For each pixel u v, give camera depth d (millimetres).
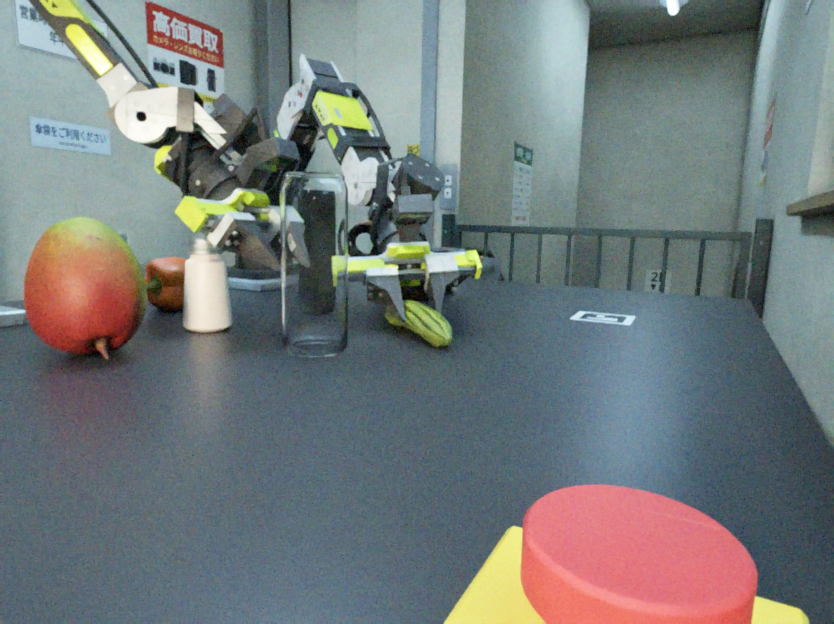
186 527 238
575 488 117
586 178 4697
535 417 385
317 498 265
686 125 4290
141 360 509
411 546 228
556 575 90
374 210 731
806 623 115
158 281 761
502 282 1272
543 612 93
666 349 611
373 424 363
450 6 2040
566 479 292
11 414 365
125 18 1950
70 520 241
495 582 124
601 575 88
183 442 327
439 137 2127
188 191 642
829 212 841
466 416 383
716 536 100
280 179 1009
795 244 1148
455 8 2032
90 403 390
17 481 274
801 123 1250
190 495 265
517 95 2604
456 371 499
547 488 281
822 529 249
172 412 376
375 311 818
